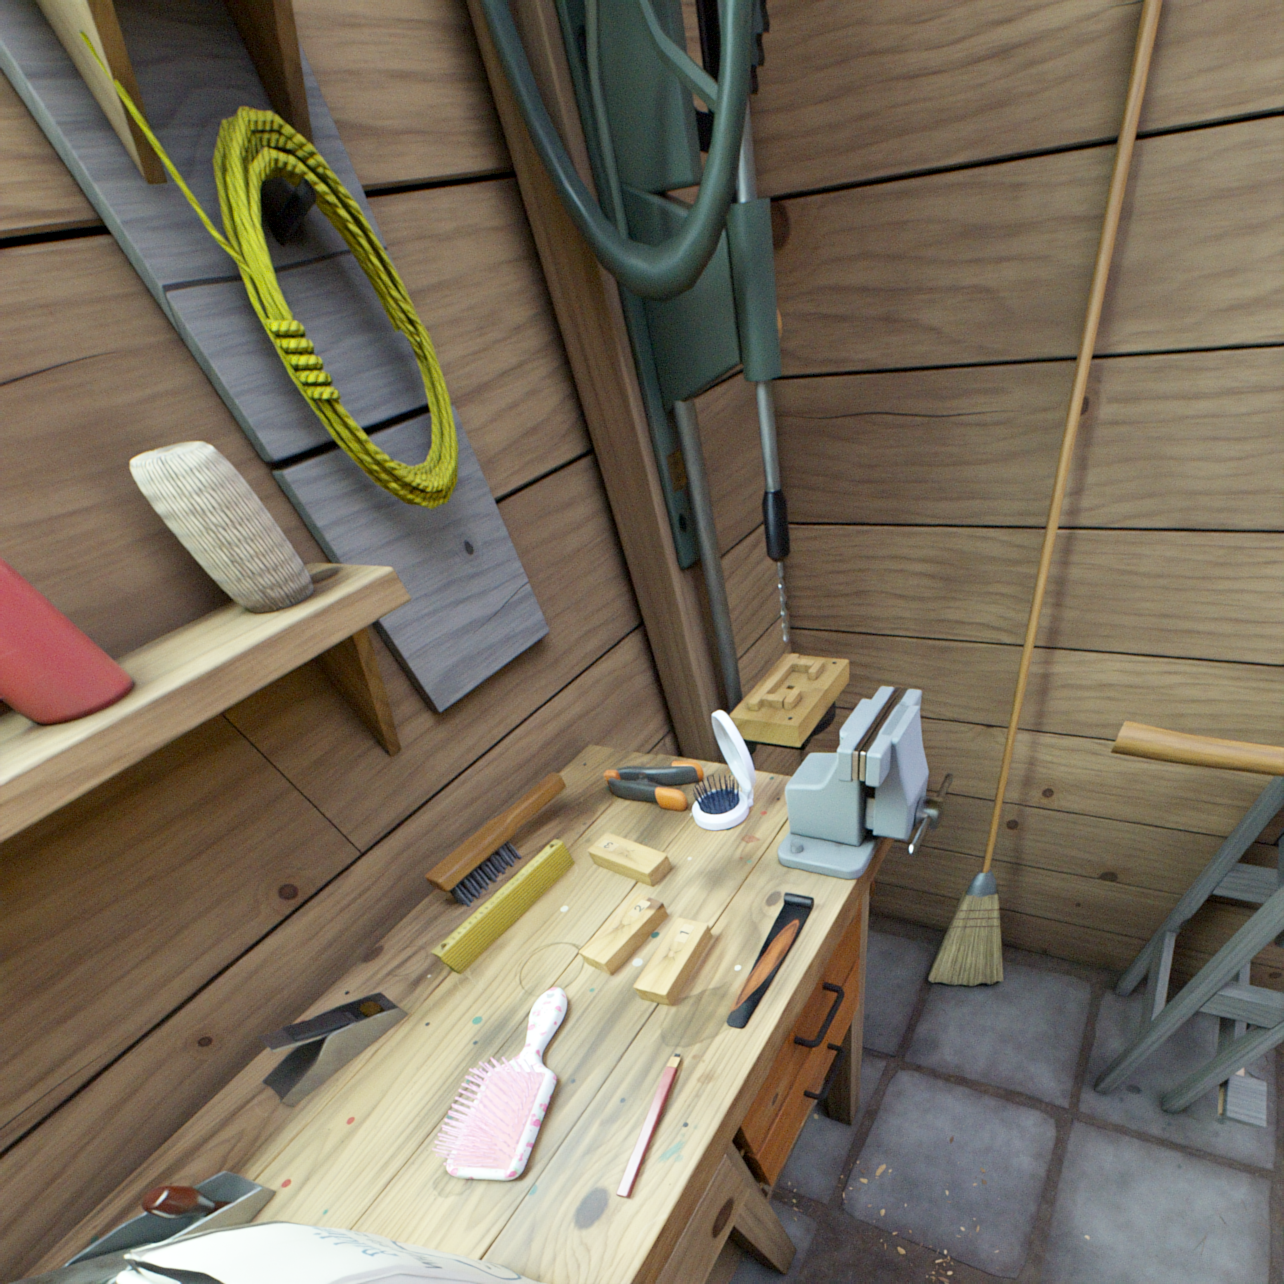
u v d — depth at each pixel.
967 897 1.328
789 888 0.547
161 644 0.369
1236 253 0.607
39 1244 0.424
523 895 0.558
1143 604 0.882
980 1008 1.548
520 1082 0.437
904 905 1.681
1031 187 0.622
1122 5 0.526
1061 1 0.535
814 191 0.689
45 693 0.303
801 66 0.616
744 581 0.942
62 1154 0.419
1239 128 0.552
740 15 0.352
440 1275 0.243
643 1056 0.458
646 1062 0.455
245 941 0.478
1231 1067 1.111
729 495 0.839
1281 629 0.843
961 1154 1.331
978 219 0.652
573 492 0.613
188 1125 0.467
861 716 0.457
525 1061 0.430
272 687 0.439
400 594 0.418
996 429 0.786
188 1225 0.411
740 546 0.902
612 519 0.669
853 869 0.532
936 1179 1.305
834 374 0.814
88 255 0.309
